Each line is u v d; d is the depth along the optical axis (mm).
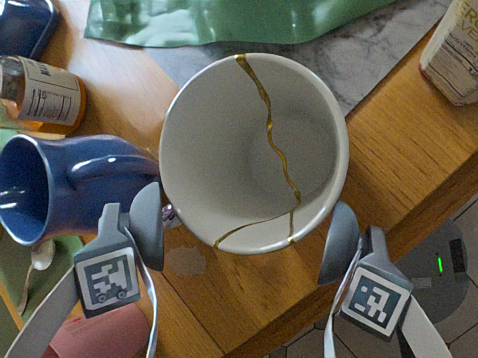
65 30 313
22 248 350
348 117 199
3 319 610
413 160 183
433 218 205
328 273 109
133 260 92
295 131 205
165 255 263
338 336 917
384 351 859
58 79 262
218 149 180
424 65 161
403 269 699
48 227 155
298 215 149
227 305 239
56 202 155
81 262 81
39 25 306
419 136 181
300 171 205
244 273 232
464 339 763
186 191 145
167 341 266
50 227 157
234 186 185
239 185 191
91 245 85
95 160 158
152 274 270
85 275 82
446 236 658
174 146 144
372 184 194
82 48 301
